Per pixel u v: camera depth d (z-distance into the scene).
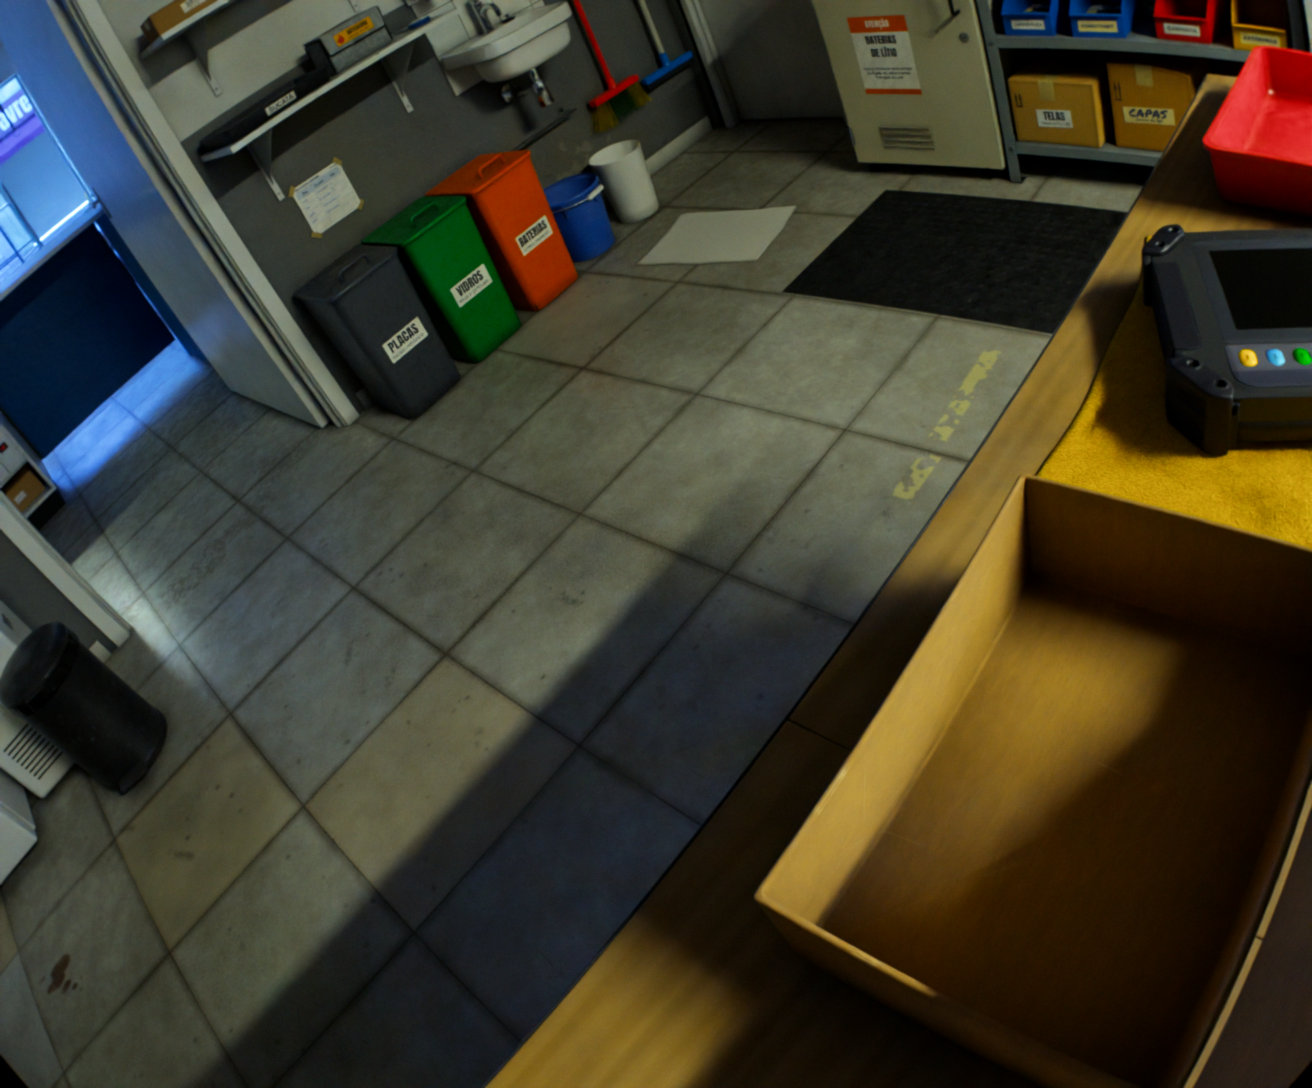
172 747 1.971
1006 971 0.275
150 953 1.525
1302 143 0.558
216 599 2.368
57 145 5.857
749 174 3.090
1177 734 0.310
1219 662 0.323
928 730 0.341
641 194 3.052
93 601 2.310
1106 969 0.261
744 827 0.361
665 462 2.050
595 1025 0.318
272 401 3.084
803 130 3.239
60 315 3.581
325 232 2.556
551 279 2.859
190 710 2.048
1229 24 1.770
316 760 1.765
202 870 1.647
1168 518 0.313
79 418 3.794
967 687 0.363
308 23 2.281
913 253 2.312
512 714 1.669
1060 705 0.341
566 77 3.005
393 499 2.374
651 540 1.877
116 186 2.504
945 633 0.326
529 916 1.343
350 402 2.785
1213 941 0.249
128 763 1.897
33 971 1.577
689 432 2.098
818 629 1.553
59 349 3.625
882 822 0.331
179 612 2.400
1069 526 0.355
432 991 1.295
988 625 0.363
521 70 2.546
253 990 1.392
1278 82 0.615
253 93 2.243
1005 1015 0.264
